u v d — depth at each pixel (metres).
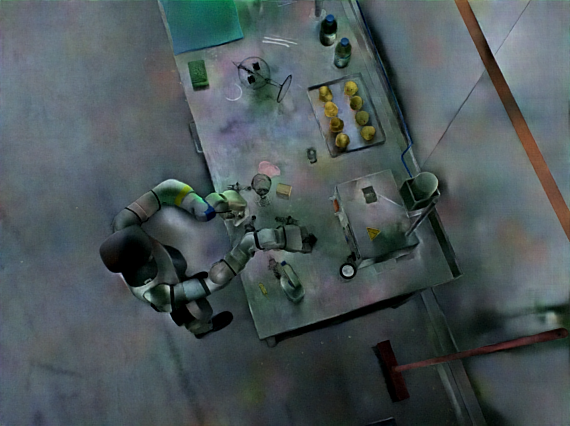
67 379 2.680
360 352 2.701
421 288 1.924
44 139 3.039
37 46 3.203
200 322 2.284
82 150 3.019
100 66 3.164
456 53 1.611
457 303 2.211
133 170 2.984
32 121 3.070
